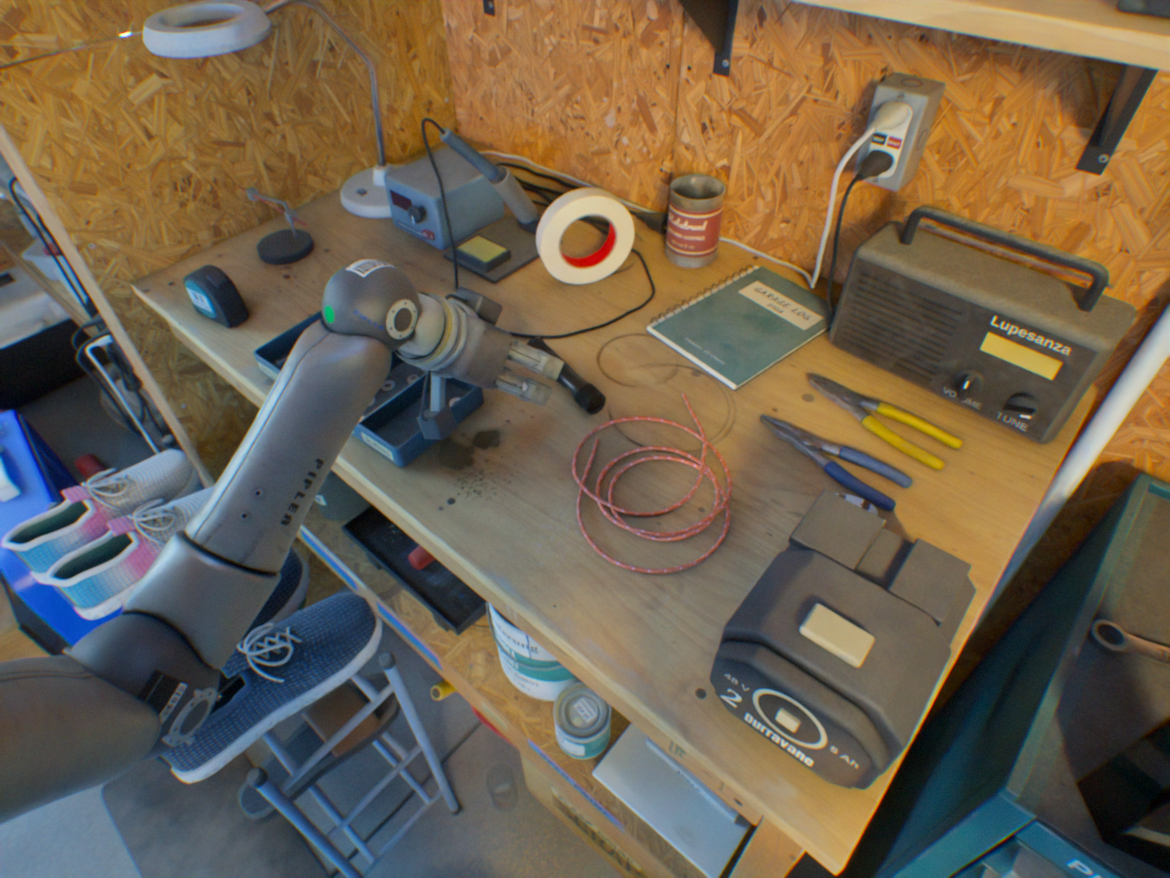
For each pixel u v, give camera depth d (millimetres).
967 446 743
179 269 1026
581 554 662
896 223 795
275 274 1009
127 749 419
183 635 472
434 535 682
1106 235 718
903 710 462
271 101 1036
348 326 519
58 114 852
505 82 1174
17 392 2168
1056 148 706
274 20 987
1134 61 443
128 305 1018
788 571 532
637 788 903
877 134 764
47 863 1314
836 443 751
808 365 840
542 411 797
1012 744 618
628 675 577
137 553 1015
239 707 848
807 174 902
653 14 924
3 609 1469
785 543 664
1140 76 631
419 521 694
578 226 1079
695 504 699
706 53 904
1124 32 439
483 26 1138
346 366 511
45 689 378
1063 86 675
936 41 725
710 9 822
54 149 865
